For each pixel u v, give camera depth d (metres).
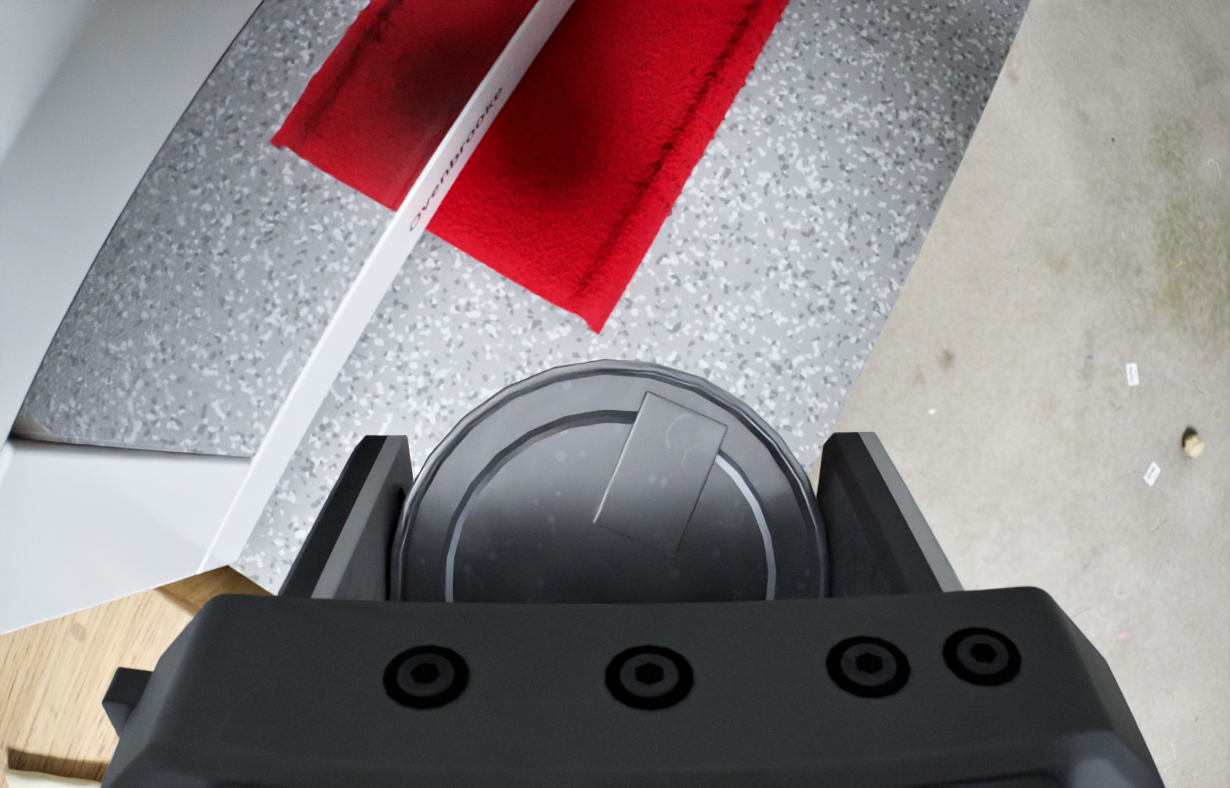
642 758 0.077
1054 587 1.348
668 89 0.374
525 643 0.089
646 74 0.373
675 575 0.148
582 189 0.365
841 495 0.144
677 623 0.092
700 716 0.081
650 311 0.371
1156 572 1.377
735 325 0.375
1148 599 1.371
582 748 0.078
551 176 0.364
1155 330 1.414
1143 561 1.375
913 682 0.084
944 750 0.077
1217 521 1.404
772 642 0.090
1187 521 1.394
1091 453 1.376
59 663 0.477
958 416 1.349
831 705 0.082
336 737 0.078
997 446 1.354
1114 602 1.361
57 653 0.477
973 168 1.390
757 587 0.150
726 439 0.149
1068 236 1.404
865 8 0.396
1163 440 1.399
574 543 0.146
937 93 0.397
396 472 0.148
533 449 0.145
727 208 0.379
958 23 0.403
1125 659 1.357
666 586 0.148
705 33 0.378
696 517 0.149
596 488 0.146
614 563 0.147
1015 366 1.369
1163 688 1.364
